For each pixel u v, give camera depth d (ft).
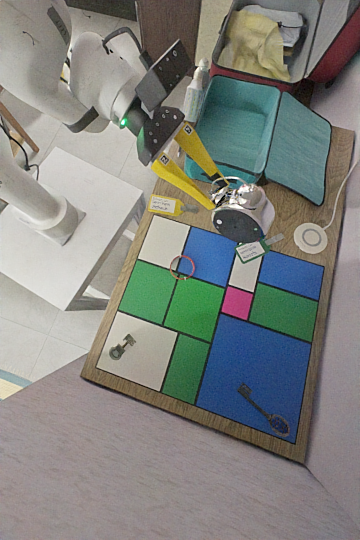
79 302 2.013
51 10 0.706
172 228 1.849
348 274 1.643
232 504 0.932
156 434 1.242
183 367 1.581
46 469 0.797
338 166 1.984
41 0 0.680
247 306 1.683
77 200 2.056
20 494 0.683
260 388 1.542
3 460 0.775
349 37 2.326
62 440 0.959
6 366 3.780
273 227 1.845
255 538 0.811
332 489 1.243
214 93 2.055
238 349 1.607
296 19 3.426
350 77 2.606
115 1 5.572
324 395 1.504
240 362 1.585
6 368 3.772
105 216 2.011
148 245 1.815
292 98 1.890
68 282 1.863
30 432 0.942
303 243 1.774
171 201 1.887
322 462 1.358
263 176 1.967
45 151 4.869
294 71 3.431
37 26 0.706
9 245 1.953
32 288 1.854
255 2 3.566
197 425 1.510
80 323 3.943
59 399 1.255
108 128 5.004
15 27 0.684
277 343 1.614
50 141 4.934
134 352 1.611
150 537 0.689
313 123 1.945
